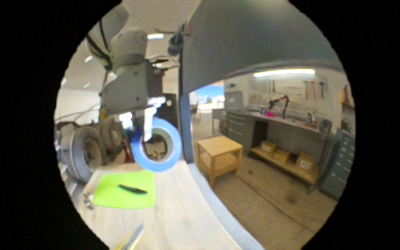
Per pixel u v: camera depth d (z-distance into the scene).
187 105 0.335
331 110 0.449
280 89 1.468
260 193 0.936
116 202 0.122
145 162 0.154
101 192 0.118
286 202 0.630
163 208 0.163
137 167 0.307
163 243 0.070
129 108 0.121
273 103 1.357
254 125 1.645
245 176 1.323
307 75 0.771
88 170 0.495
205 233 0.108
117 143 1.926
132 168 0.294
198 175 0.325
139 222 0.101
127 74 0.101
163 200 0.187
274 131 1.827
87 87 3.797
